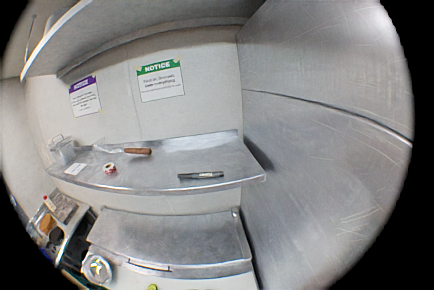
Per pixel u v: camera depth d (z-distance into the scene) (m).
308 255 0.087
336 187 0.098
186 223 0.634
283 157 0.259
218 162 0.401
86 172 0.349
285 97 0.234
